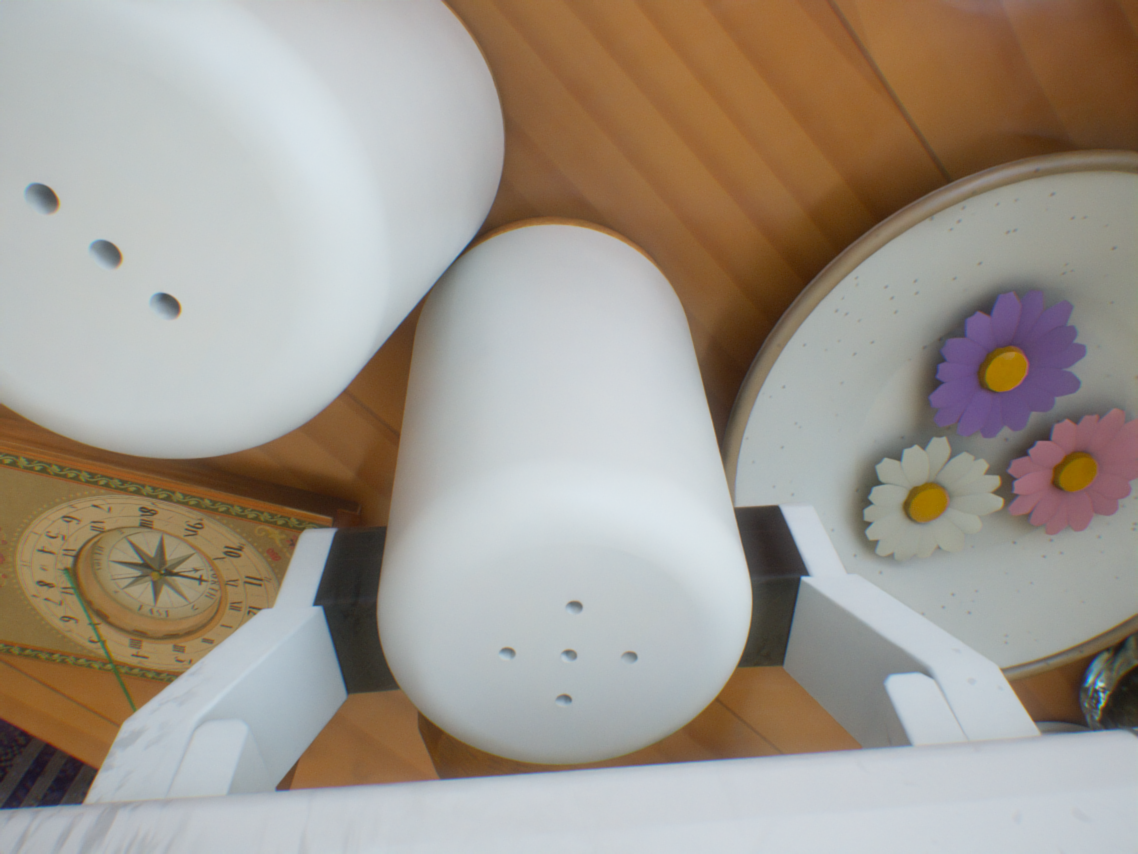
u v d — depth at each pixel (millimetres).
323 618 97
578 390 95
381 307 72
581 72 151
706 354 180
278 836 63
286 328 68
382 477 190
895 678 84
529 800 66
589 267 133
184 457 76
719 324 176
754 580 100
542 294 120
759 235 167
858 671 96
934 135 160
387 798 66
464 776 165
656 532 81
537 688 89
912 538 193
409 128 81
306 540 107
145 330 67
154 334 67
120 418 71
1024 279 166
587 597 83
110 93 58
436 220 90
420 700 90
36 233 63
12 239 63
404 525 86
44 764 688
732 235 167
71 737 223
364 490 191
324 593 98
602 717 91
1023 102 158
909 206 149
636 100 154
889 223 149
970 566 204
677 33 149
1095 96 158
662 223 165
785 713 235
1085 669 234
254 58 60
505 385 97
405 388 179
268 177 62
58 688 215
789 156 160
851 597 96
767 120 157
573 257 135
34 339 67
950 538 193
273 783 95
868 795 65
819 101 156
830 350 167
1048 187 150
